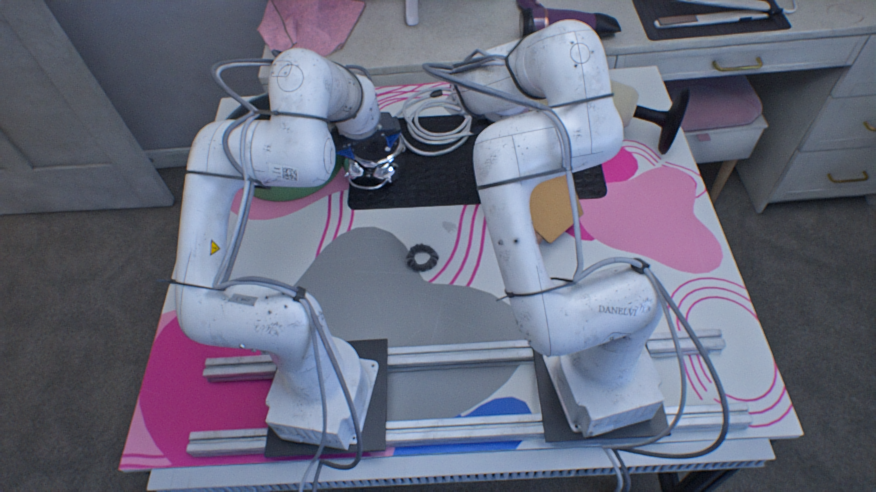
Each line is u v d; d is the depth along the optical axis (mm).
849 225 1993
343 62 1483
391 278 1065
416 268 1058
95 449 1715
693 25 1462
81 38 1905
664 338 928
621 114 1140
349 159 1159
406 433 867
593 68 631
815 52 1487
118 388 1824
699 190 1135
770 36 1438
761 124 1733
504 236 640
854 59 1506
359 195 1182
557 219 1046
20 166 2064
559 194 1077
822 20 1451
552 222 1040
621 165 1186
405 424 875
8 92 1817
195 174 694
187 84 2069
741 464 867
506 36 1500
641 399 791
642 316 659
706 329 933
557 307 642
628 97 1129
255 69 2030
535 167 637
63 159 2057
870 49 1483
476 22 1544
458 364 944
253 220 1167
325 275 1078
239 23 1885
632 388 801
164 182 2334
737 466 877
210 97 2119
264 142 687
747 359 929
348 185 1205
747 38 1439
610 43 1454
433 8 1595
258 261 1107
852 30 1434
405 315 1018
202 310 681
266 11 1630
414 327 1003
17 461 1710
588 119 637
